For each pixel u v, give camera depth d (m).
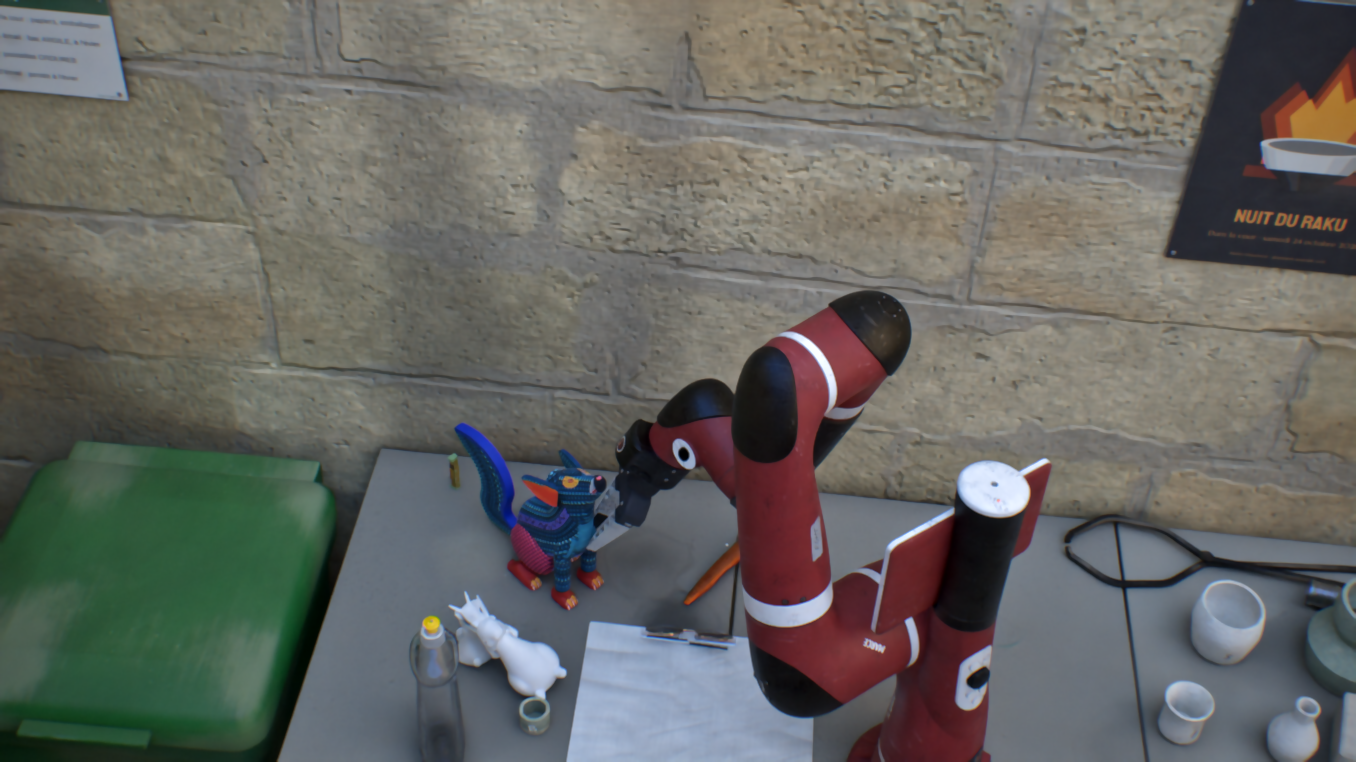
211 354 2.616
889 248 2.357
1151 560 2.620
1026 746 2.346
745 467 1.866
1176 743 2.357
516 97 2.247
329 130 2.309
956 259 2.361
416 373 2.606
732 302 2.451
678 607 2.500
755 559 1.908
